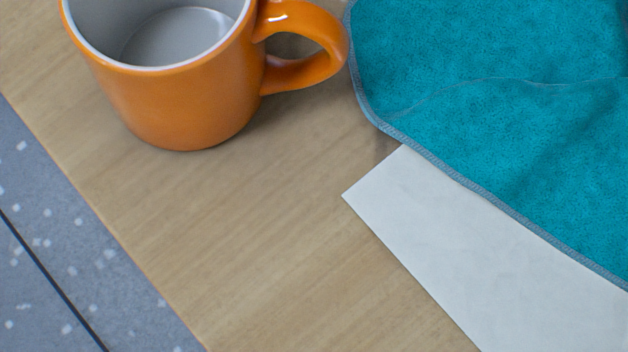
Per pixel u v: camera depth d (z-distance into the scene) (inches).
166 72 15.10
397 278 17.87
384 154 18.59
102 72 15.58
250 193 18.42
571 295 17.67
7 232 53.06
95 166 18.64
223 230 18.21
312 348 17.52
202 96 16.26
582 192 18.01
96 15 17.37
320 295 17.81
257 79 17.63
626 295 17.64
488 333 17.50
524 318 17.57
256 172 18.54
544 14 19.29
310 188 18.42
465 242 18.02
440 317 17.64
